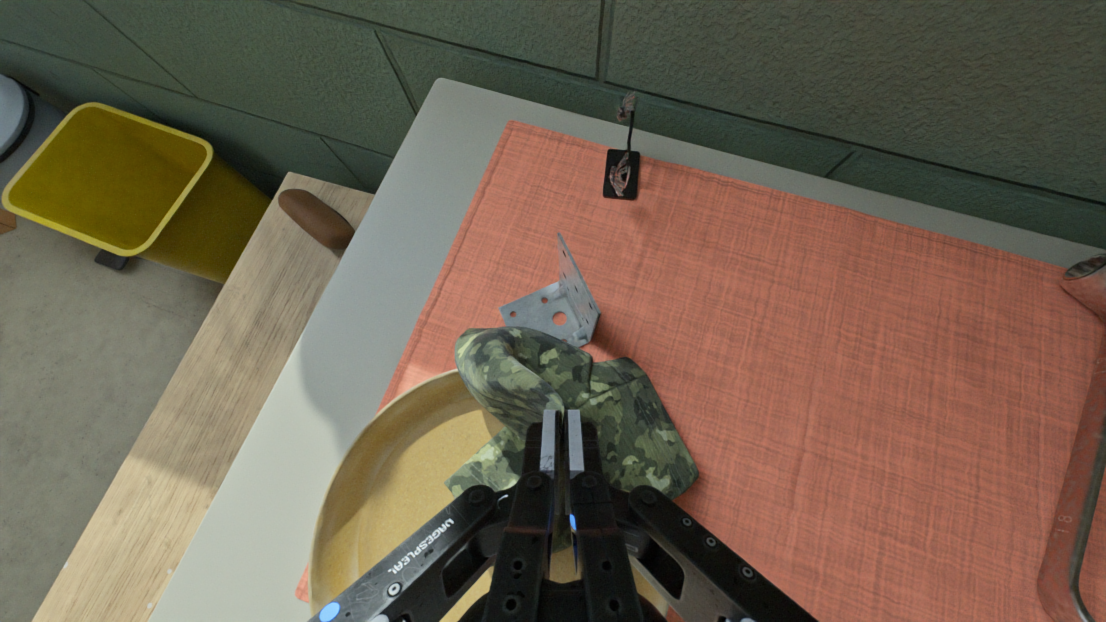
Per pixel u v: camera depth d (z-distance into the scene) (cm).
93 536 55.5
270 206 69.1
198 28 50.3
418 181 35.9
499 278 33.0
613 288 32.4
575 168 35.7
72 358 109.6
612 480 26.3
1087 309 30.8
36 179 78.0
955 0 23.1
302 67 50.4
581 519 11.2
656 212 34.2
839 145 34.7
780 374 30.1
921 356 30.2
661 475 25.1
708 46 30.4
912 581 26.2
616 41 32.5
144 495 56.7
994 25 23.6
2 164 81.2
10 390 107.7
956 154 31.9
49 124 86.4
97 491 99.9
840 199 34.1
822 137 34.5
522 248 33.7
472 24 35.7
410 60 42.7
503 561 9.6
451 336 31.6
